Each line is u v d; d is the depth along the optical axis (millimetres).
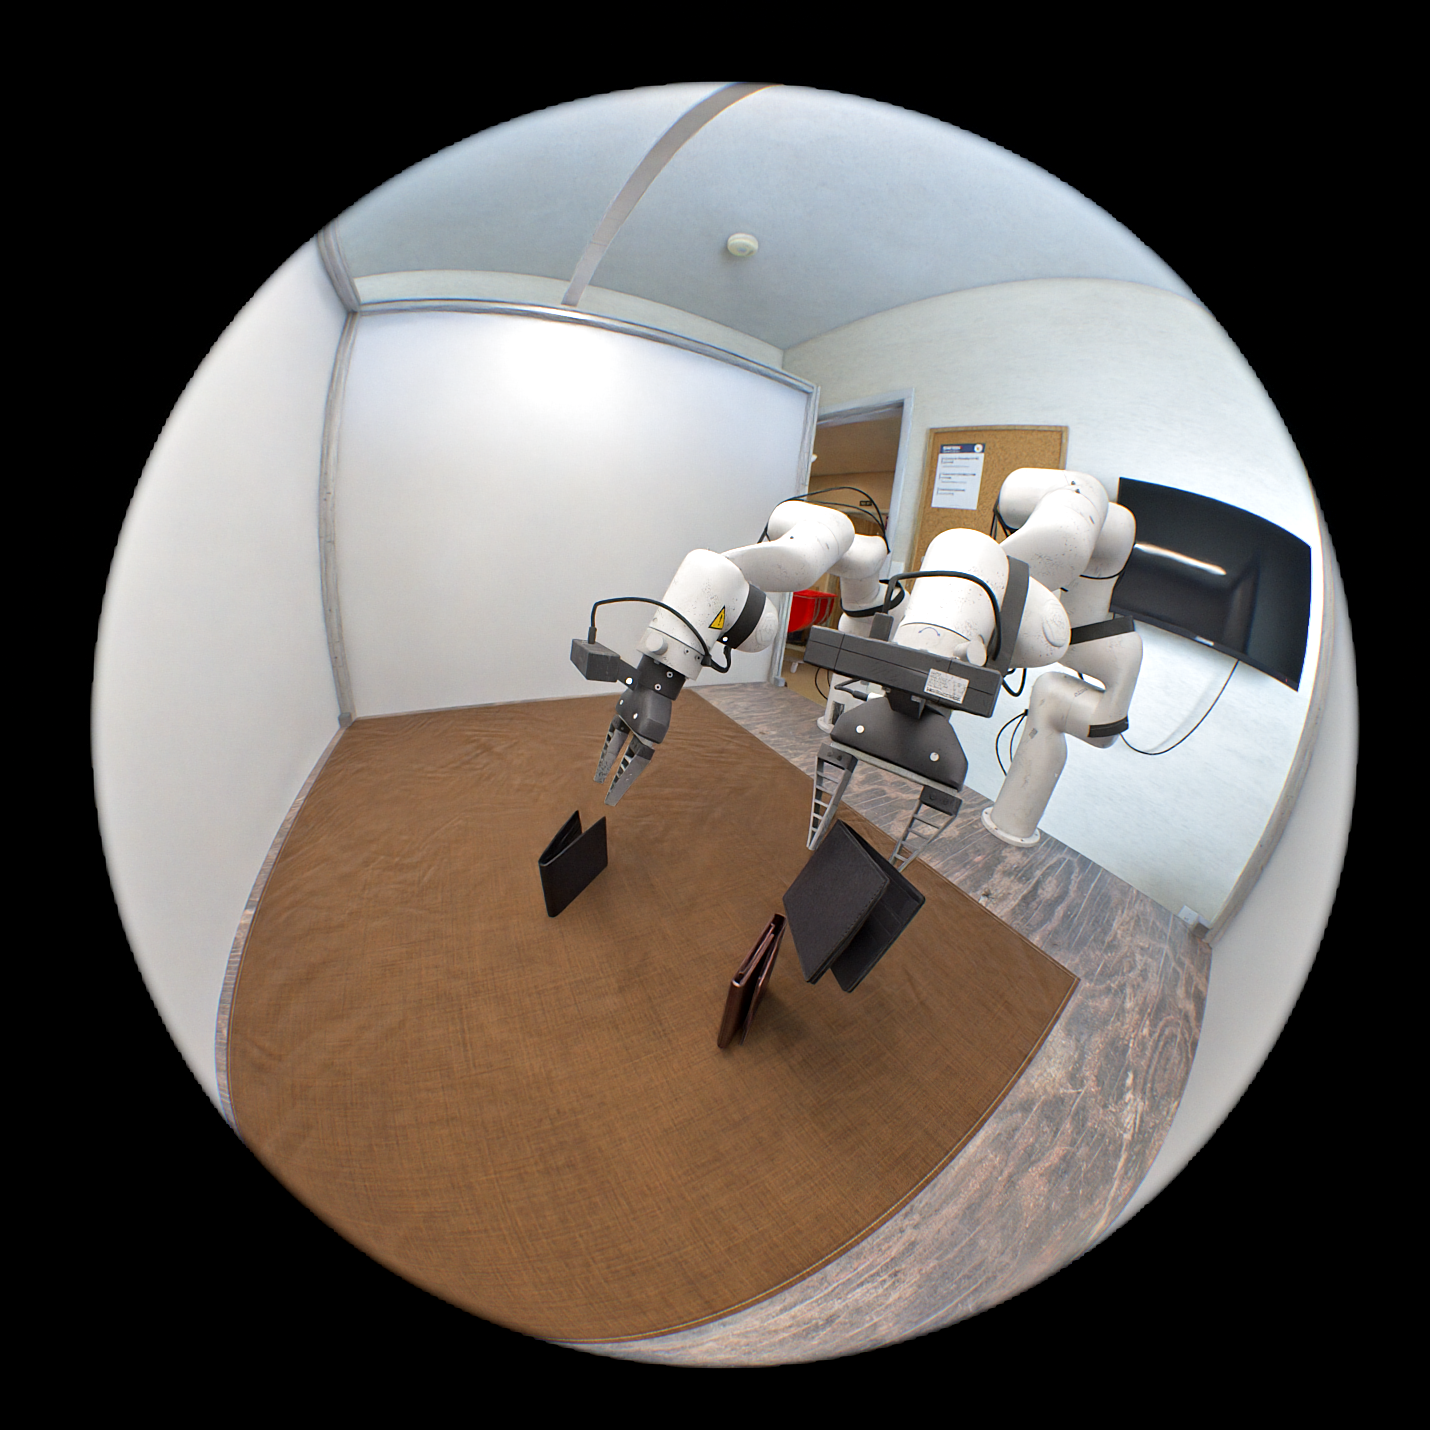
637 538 1007
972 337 1150
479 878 458
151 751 155
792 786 774
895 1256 136
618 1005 343
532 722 897
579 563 959
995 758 1468
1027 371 1025
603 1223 162
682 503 1027
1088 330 749
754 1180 207
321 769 583
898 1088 279
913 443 1543
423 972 321
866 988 384
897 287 1215
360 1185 111
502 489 795
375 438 596
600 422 837
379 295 904
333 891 369
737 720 1054
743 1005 307
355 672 762
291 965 261
